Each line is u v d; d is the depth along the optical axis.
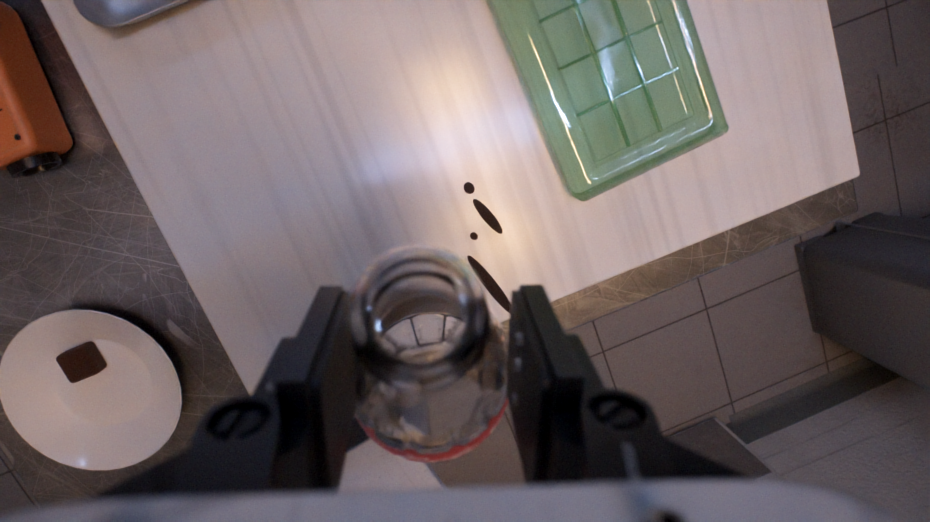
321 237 0.327
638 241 0.351
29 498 1.250
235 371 0.370
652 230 0.351
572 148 0.333
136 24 0.289
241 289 0.328
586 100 0.327
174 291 0.353
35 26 0.309
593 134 0.332
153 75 0.296
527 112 0.325
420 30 0.307
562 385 0.087
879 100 1.278
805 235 1.335
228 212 0.317
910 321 1.037
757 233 0.393
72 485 0.374
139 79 0.295
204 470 0.068
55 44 0.312
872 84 1.267
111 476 0.376
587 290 0.387
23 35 0.300
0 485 1.235
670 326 1.346
